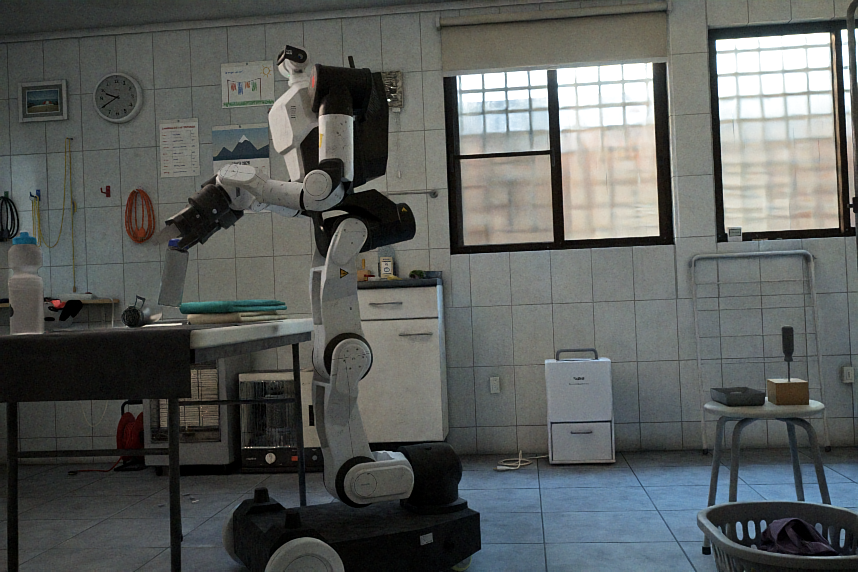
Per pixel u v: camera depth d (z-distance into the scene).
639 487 3.609
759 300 4.388
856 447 4.304
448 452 2.641
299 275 4.631
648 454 4.339
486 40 4.524
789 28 4.457
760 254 4.353
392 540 2.374
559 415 4.142
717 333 4.407
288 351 4.632
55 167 4.777
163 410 4.283
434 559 2.439
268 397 4.223
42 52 4.792
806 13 4.379
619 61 4.445
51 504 3.734
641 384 4.442
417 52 4.579
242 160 4.664
